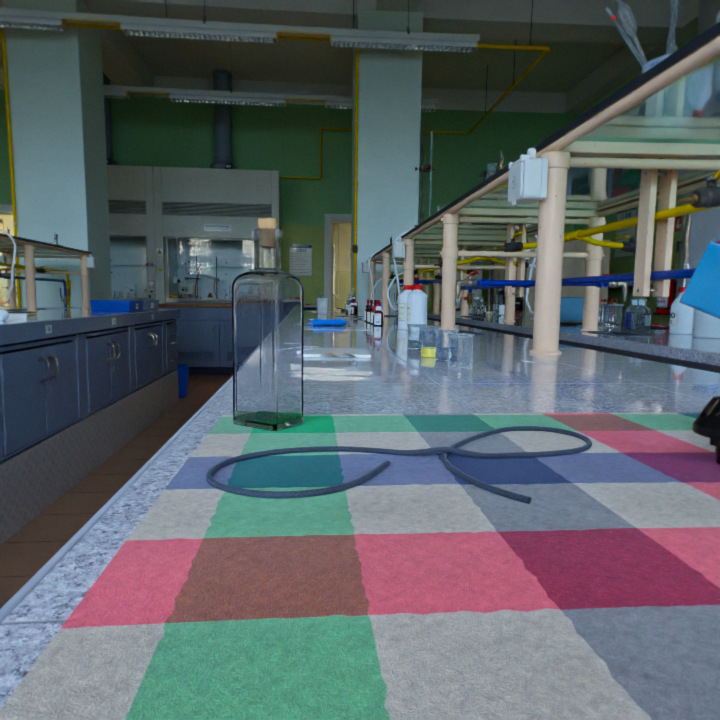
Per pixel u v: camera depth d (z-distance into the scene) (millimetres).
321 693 175
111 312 4028
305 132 8010
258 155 7992
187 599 228
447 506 332
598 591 238
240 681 180
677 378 922
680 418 592
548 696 176
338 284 13010
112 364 3660
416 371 971
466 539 287
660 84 891
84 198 5334
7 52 5163
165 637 203
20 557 2257
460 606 225
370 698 173
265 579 244
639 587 243
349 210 8165
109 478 3221
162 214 7189
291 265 8166
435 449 429
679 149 1300
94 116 5561
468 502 339
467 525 305
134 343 4114
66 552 278
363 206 5541
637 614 222
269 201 7270
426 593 234
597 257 2270
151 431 4336
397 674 184
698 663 193
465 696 175
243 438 485
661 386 834
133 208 7151
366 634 206
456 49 5177
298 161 8042
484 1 5546
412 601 228
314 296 8249
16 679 187
